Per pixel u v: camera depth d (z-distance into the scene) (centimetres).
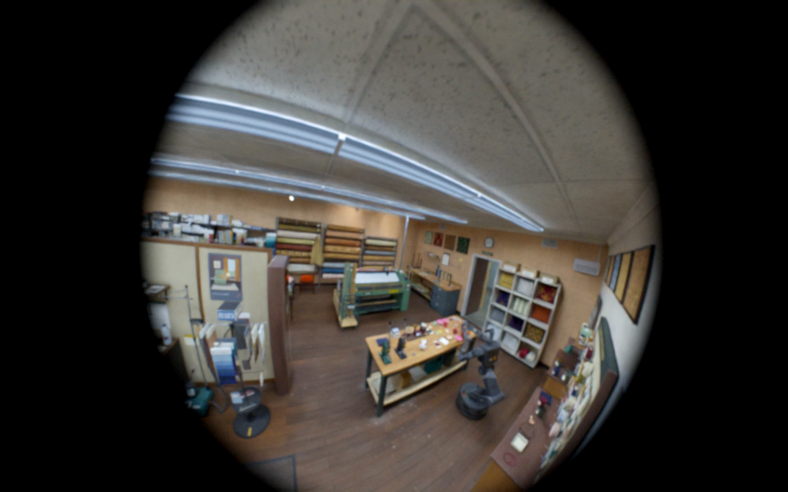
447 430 174.1
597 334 112.0
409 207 317.2
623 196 65.6
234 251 155.1
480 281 542.8
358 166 135.2
